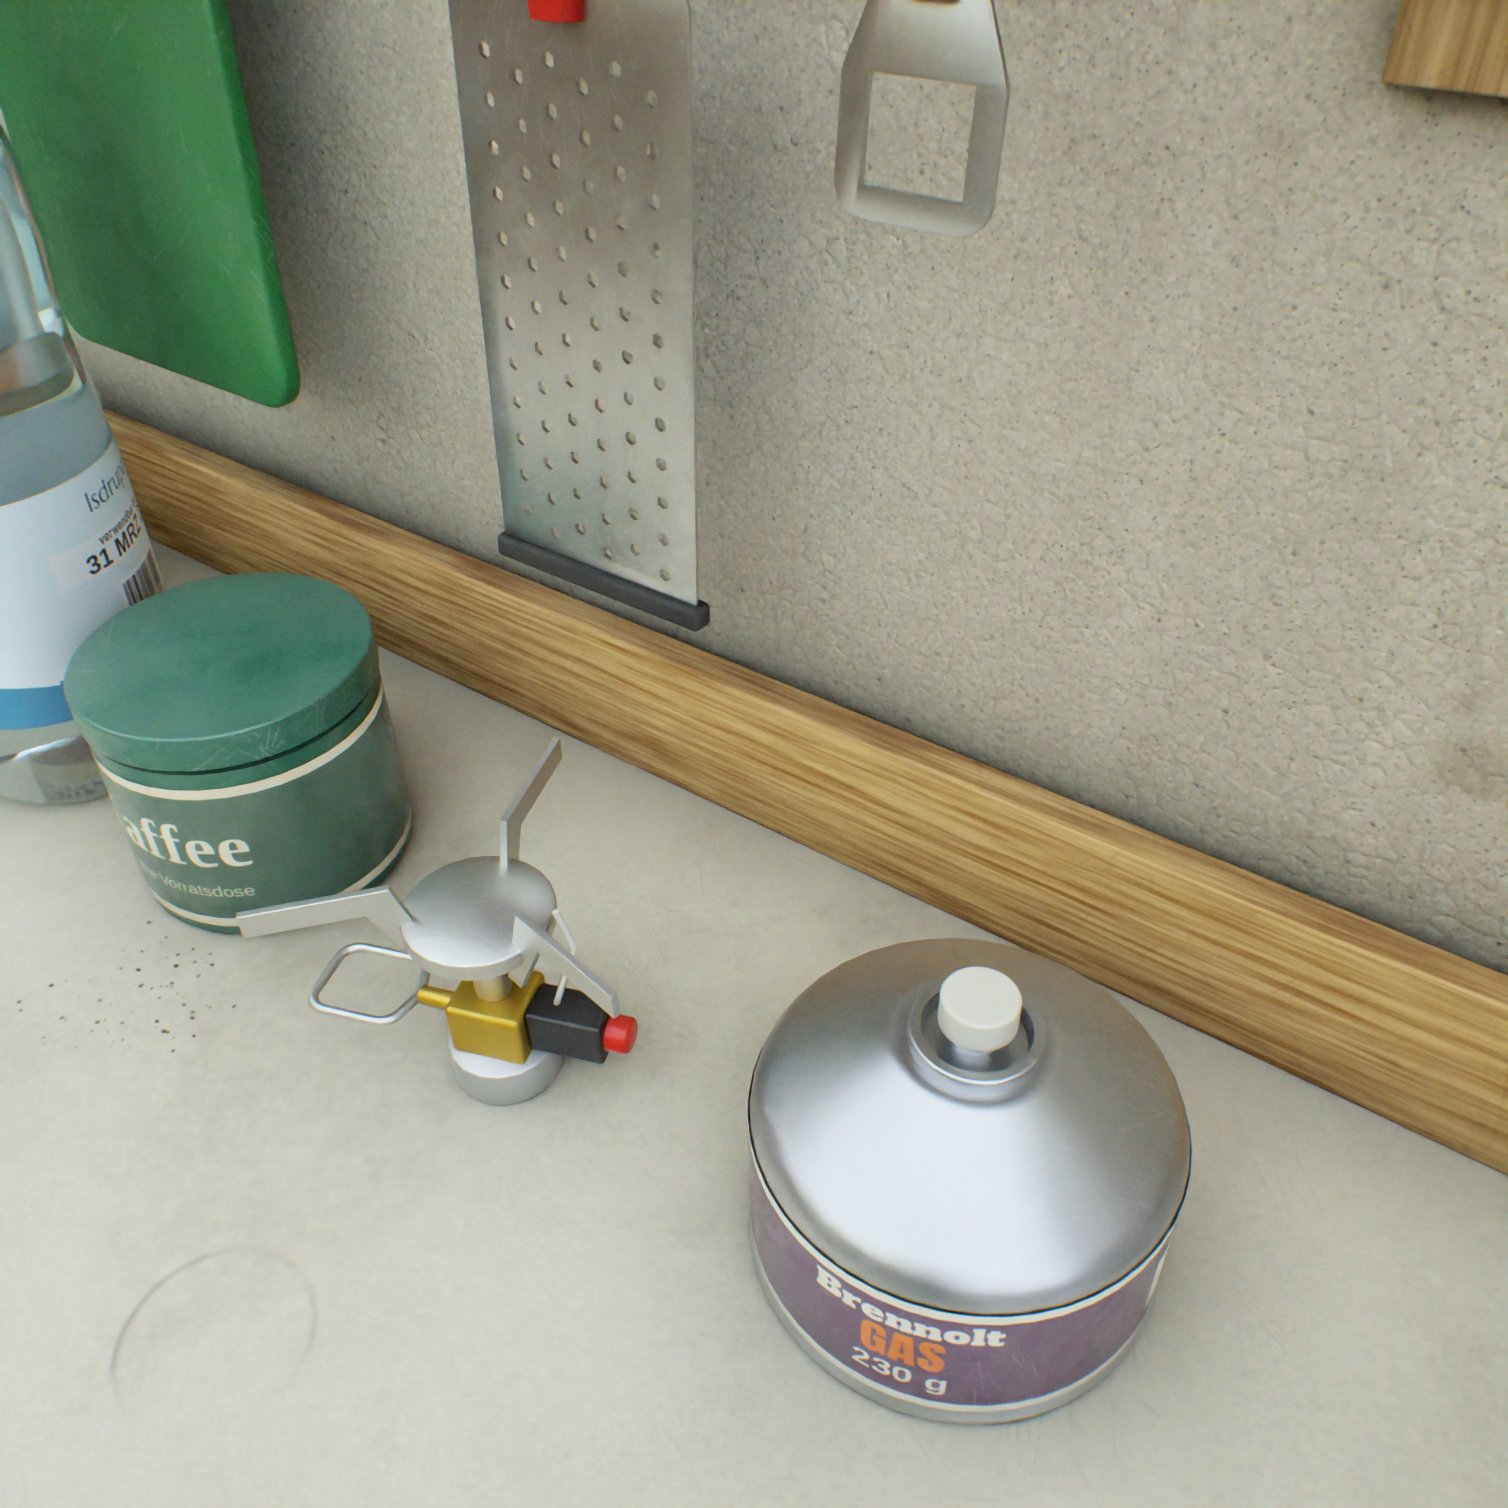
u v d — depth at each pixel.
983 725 0.445
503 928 0.367
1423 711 0.351
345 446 0.580
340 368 0.553
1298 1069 0.407
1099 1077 0.321
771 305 0.407
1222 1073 0.411
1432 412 0.311
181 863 0.443
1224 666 0.379
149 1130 0.402
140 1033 0.431
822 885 0.478
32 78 0.471
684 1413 0.334
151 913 0.473
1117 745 0.416
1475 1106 0.375
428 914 0.372
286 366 0.468
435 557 0.544
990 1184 0.302
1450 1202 0.376
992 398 0.378
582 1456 0.326
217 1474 0.324
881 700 0.467
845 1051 0.329
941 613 0.431
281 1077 0.416
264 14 0.471
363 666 0.441
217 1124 0.403
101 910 0.475
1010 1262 0.296
